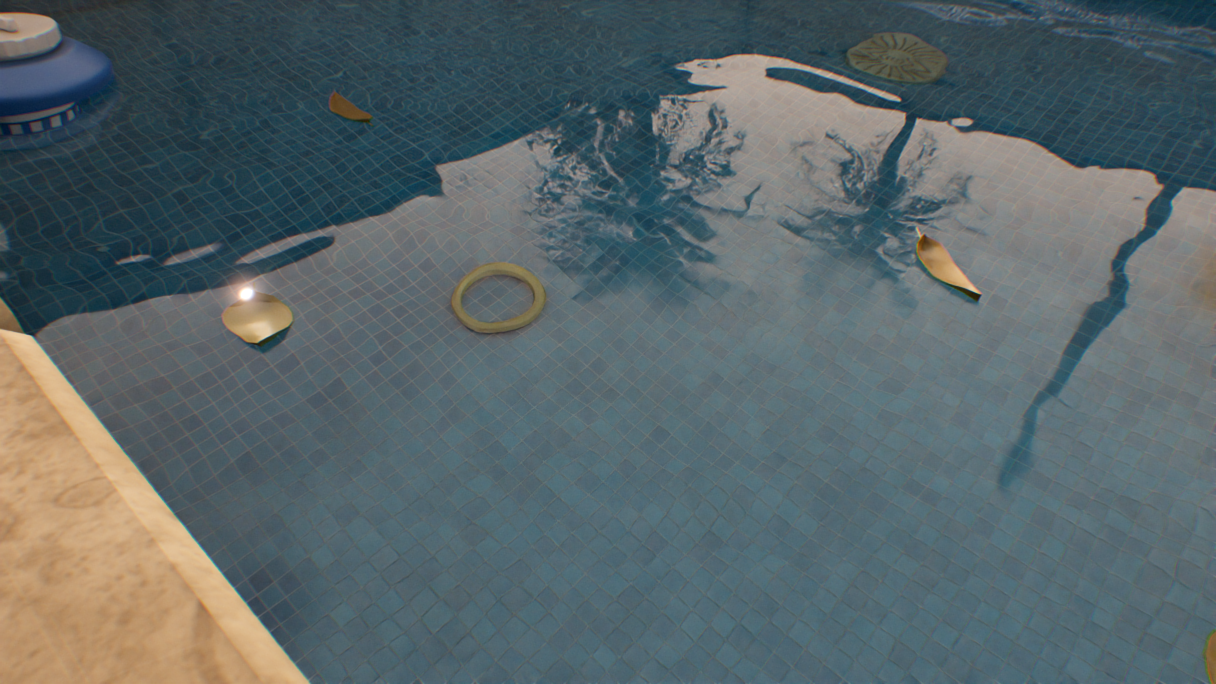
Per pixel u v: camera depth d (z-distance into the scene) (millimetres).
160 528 224
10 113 745
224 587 214
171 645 192
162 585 206
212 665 188
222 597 209
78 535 218
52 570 209
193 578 210
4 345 284
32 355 287
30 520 222
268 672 190
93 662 188
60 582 206
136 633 195
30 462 239
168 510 236
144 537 218
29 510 224
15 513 223
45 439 247
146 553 214
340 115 757
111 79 827
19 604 200
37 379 271
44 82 754
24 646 191
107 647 192
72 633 194
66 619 197
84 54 803
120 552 214
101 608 200
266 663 193
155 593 204
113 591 204
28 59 760
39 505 226
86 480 234
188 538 227
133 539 217
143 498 234
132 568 210
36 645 192
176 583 206
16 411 257
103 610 200
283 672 193
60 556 212
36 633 194
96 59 812
